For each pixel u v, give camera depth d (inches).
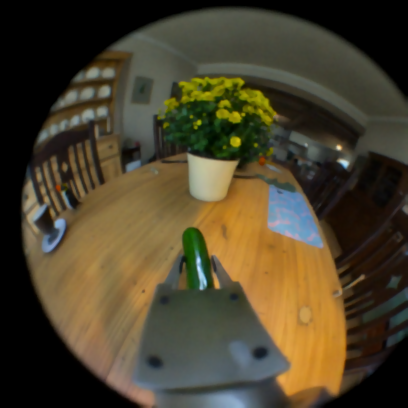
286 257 12.21
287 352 4.64
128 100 35.81
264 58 38.54
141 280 7.00
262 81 62.91
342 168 19.72
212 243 11.72
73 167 19.27
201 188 15.50
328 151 274.17
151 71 31.27
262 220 16.53
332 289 9.36
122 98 30.80
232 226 14.27
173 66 40.92
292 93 62.91
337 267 12.97
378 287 5.08
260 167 41.88
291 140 286.43
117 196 13.28
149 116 60.58
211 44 25.58
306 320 6.79
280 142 313.10
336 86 34.99
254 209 18.25
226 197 19.16
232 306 2.29
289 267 11.21
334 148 212.25
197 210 15.11
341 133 104.01
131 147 52.52
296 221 18.37
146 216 12.14
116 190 14.25
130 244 8.92
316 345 4.71
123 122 43.78
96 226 8.54
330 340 4.75
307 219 19.88
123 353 2.12
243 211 17.18
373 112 28.47
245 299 2.54
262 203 20.33
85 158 10.21
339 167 20.93
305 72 39.11
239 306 2.29
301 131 222.08
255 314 2.05
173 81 54.45
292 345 5.09
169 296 2.29
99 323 2.75
